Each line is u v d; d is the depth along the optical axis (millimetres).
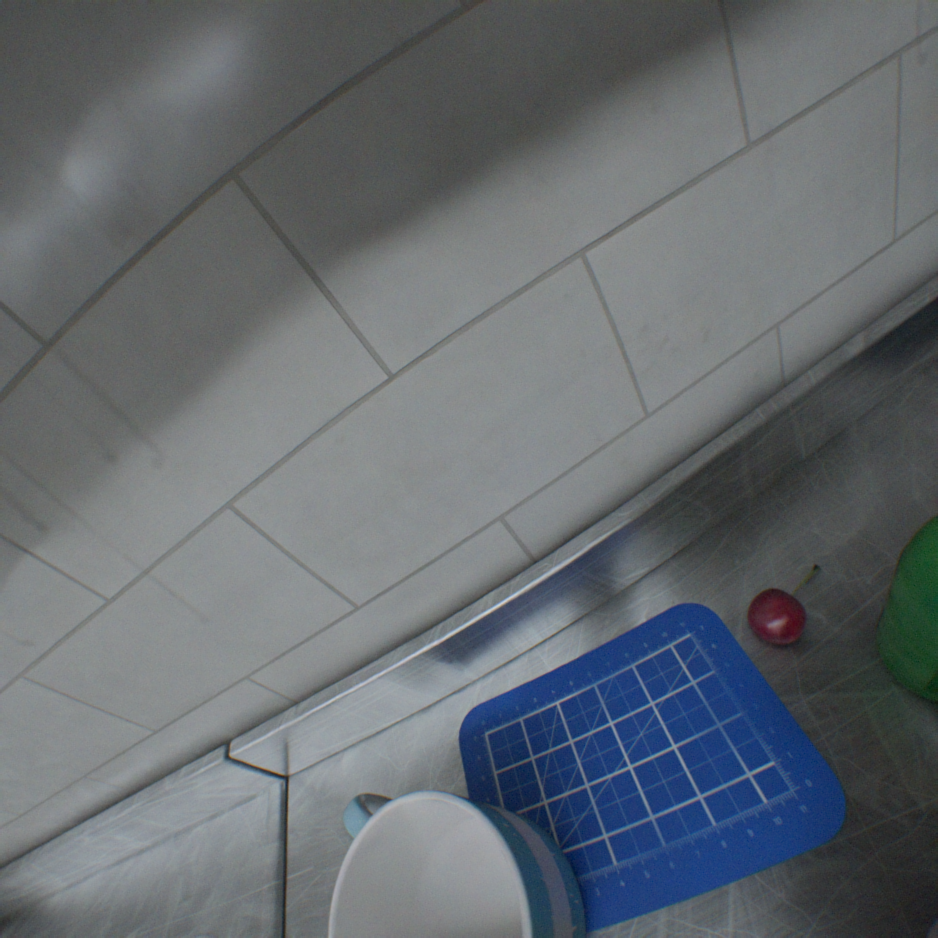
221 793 300
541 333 192
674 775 187
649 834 175
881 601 186
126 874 316
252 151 129
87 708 244
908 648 143
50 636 208
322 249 152
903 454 224
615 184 163
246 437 182
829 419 246
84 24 99
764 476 256
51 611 200
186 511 192
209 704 268
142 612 215
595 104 145
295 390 178
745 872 148
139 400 161
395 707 284
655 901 157
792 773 162
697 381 227
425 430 203
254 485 195
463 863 202
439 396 196
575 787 207
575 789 206
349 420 191
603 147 154
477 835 209
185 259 141
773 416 231
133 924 277
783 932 132
